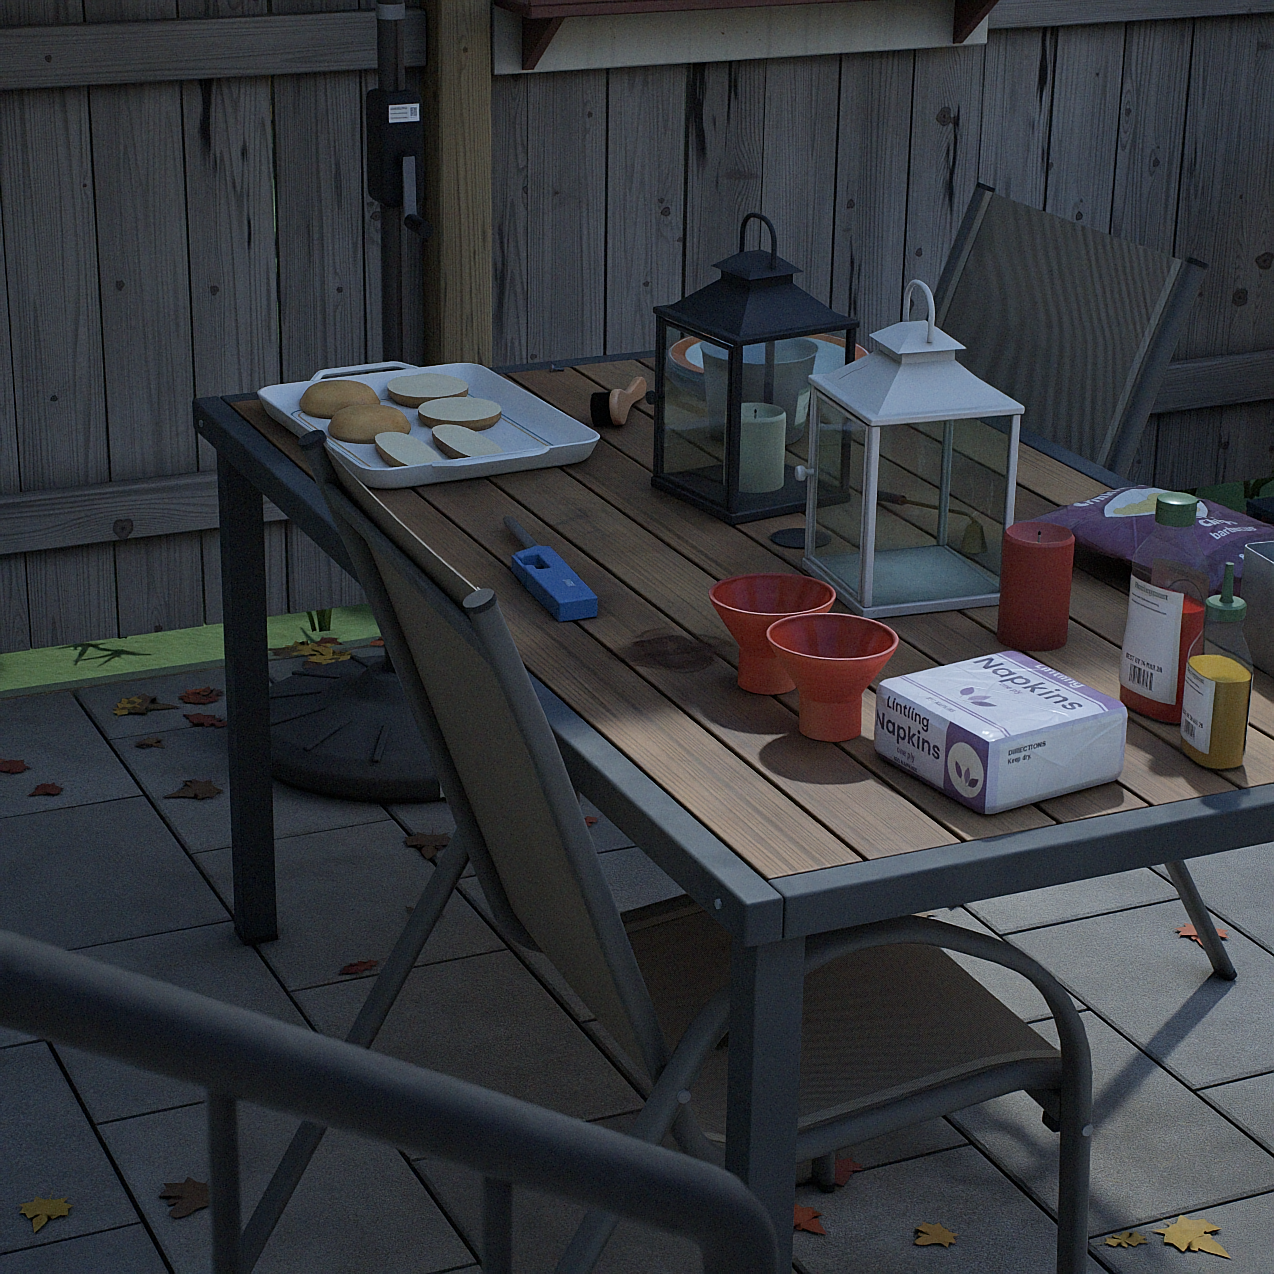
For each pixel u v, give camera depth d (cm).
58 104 429.5
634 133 471.6
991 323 361.5
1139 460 539.4
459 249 455.3
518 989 360.2
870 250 498.6
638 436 336.8
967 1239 308.5
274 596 471.9
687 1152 245.8
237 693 357.3
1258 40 518.7
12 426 443.1
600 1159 111.3
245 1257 289.6
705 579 290.0
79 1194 314.1
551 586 280.8
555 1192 111.1
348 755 414.2
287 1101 104.2
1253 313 539.2
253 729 359.9
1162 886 391.5
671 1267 302.5
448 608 230.7
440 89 445.2
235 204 446.4
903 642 274.1
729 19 465.7
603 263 477.1
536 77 460.8
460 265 456.4
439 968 365.2
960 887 228.8
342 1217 310.4
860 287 500.2
